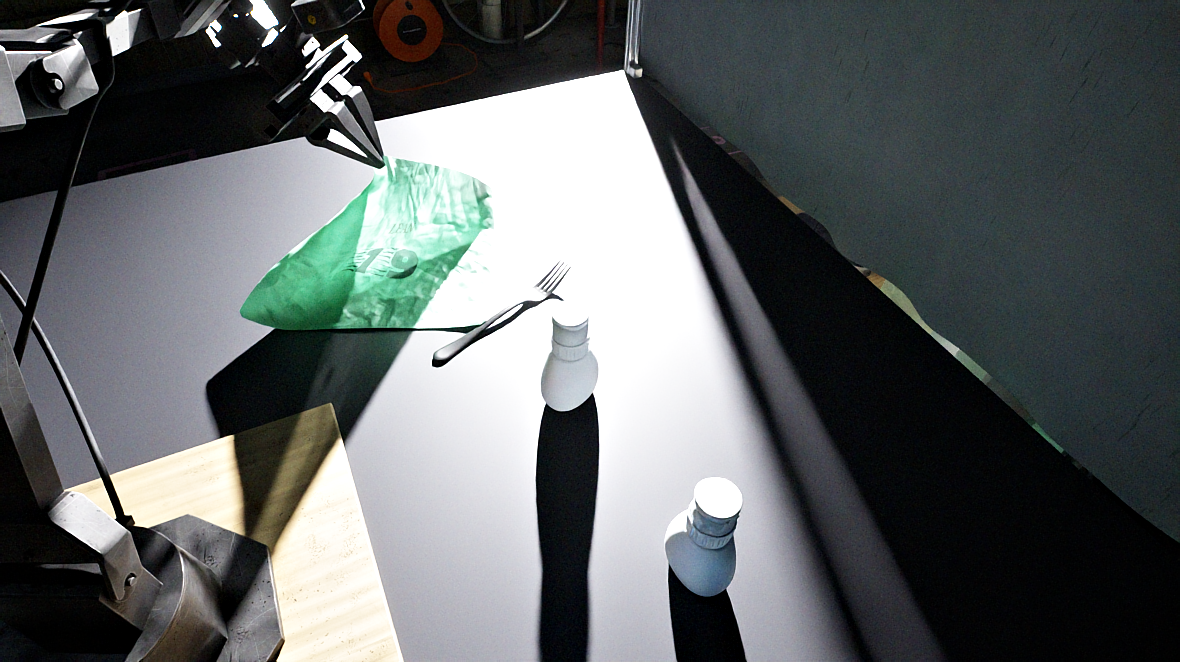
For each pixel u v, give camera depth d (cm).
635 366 73.2
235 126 248.8
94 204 91.6
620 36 308.1
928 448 66.4
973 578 57.3
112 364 72.1
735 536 59.7
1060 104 57.2
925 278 77.6
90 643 43.8
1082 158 57.2
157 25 48.7
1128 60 51.7
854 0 73.8
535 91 115.4
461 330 76.4
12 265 82.8
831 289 82.2
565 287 81.6
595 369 67.0
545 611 54.9
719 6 95.8
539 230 89.1
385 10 260.9
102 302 78.6
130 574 42.4
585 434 67.0
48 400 68.6
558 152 102.3
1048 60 57.6
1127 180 54.6
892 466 64.9
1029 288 65.7
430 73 279.9
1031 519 61.2
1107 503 62.5
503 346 74.9
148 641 44.0
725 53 98.6
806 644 53.4
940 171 71.2
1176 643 53.7
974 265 70.0
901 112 71.8
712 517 47.6
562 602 55.4
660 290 81.5
